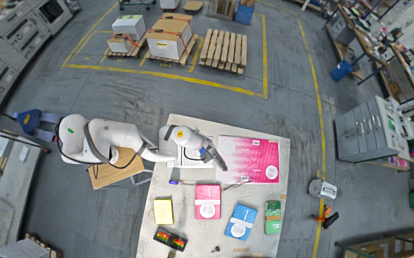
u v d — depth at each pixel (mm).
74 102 1820
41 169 1430
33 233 1120
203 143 615
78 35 2321
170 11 2711
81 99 1848
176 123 987
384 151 1251
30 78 1871
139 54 2149
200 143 591
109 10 2669
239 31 2634
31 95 1762
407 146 1278
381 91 2799
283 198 890
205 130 991
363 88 2655
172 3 2471
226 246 764
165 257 705
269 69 2354
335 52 2940
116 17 2565
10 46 1436
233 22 2731
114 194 1511
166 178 867
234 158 949
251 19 2860
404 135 1285
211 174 903
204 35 2484
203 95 2048
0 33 1207
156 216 772
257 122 1998
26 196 1133
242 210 831
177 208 816
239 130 1015
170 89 2032
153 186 842
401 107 1640
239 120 1979
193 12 2748
